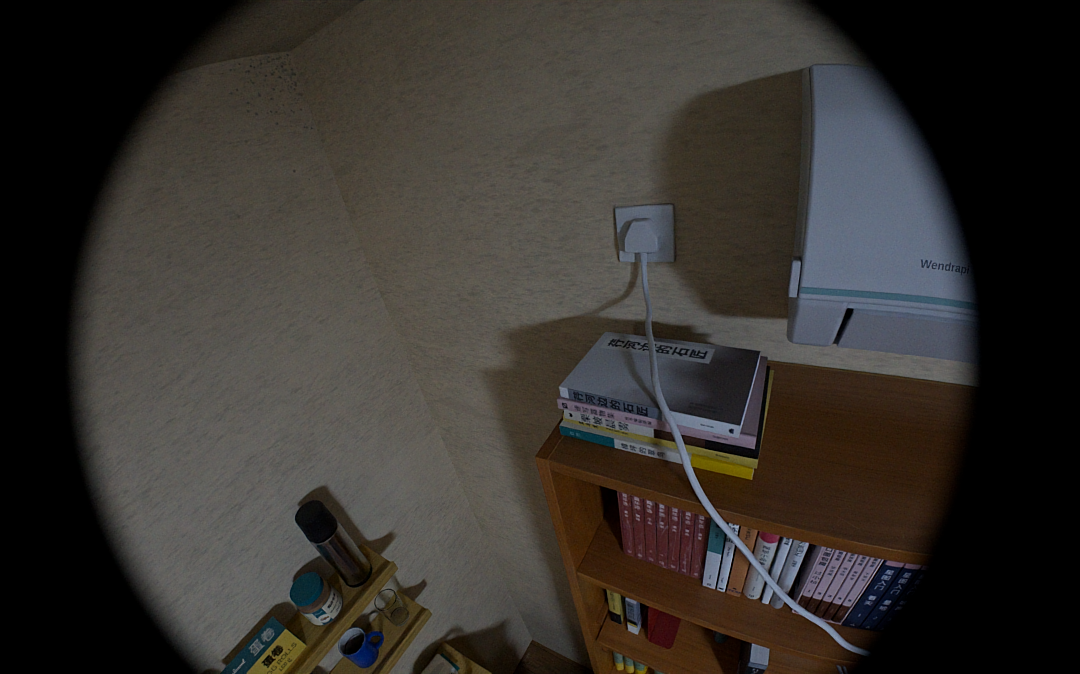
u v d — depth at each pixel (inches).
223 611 29.63
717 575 22.05
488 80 22.87
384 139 29.38
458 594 57.79
